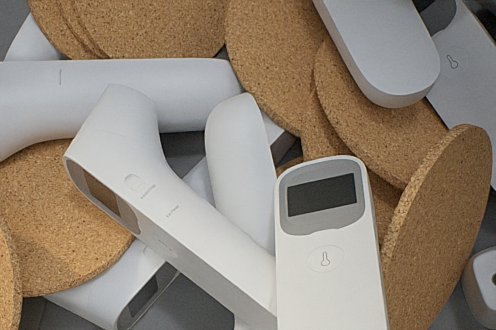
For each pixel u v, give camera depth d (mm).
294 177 370
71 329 431
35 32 428
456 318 436
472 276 407
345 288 316
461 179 383
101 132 381
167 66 418
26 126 419
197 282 387
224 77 417
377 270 317
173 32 447
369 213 338
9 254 367
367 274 317
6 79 418
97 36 427
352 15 405
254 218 378
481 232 446
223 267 353
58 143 443
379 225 409
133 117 385
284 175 371
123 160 374
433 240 382
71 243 401
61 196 420
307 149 407
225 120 375
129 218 390
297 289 324
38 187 425
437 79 427
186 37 451
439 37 424
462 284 437
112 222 407
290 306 319
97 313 401
